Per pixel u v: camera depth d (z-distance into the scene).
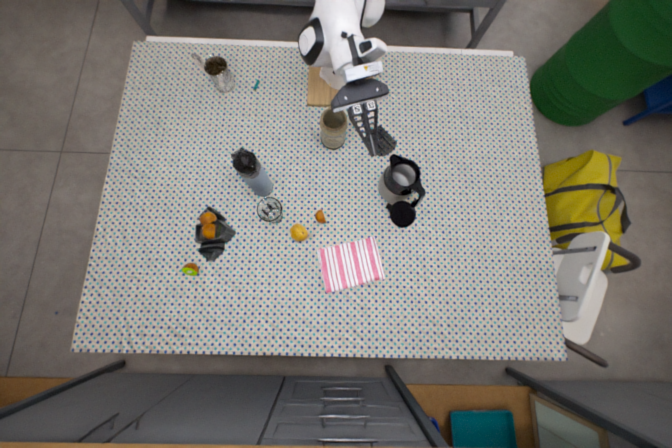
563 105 1.841
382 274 0.943
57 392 1.177
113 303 0.919
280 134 1.061
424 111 1.098
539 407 1.358
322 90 1.085
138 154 1.030
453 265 0.974
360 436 0.919
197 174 1.019
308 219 0.995
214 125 1.062
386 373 1.602
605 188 1.514
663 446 0.875
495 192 1.035
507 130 1.090
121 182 1.006
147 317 0.913
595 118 1.968
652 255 1.788
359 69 0.559
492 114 1.103
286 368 1.593
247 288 0.940
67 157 1.823
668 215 1.848
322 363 1.604
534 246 0.996
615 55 1.472
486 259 0.982
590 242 1.079
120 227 0.972
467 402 1.401
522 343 0.926
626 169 1.910
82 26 2.035
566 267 1.121
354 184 1.027
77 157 1.825
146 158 1.027
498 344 0.924
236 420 0.998
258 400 1.158
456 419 1.380
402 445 0.876
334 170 1.037
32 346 1.583
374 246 0.966
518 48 2.095
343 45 0.576
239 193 1.008
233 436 0.901
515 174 1.052
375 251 0.963
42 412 1.019
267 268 0.956
